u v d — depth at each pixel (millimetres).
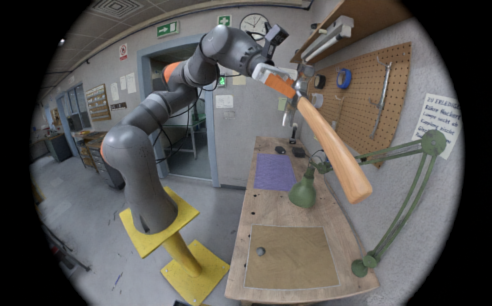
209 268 965
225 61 335
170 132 3415
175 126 2566
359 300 270
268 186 754
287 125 1518
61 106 1937
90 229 978
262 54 287
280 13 965
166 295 683
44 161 2055
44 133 2411
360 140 486
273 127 1551
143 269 828
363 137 466
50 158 2301
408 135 257
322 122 177
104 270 668
